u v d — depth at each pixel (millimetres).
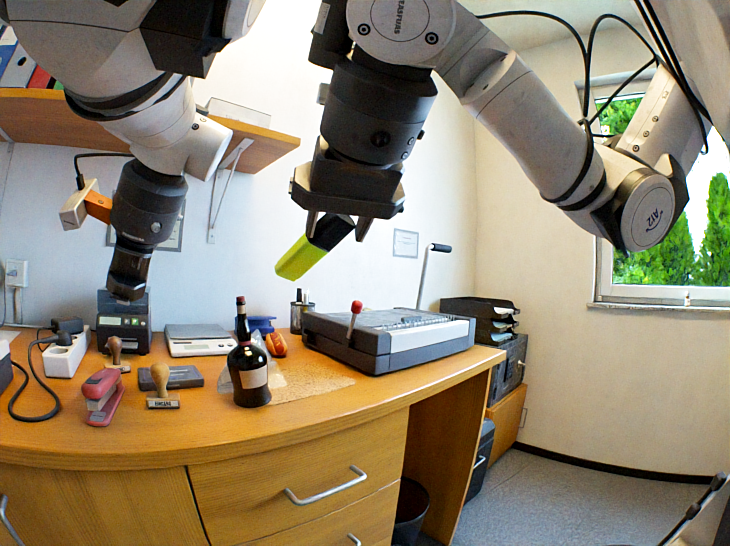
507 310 1388
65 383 283
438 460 884
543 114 183
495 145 1762
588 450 1126
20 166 410
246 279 915
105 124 109
